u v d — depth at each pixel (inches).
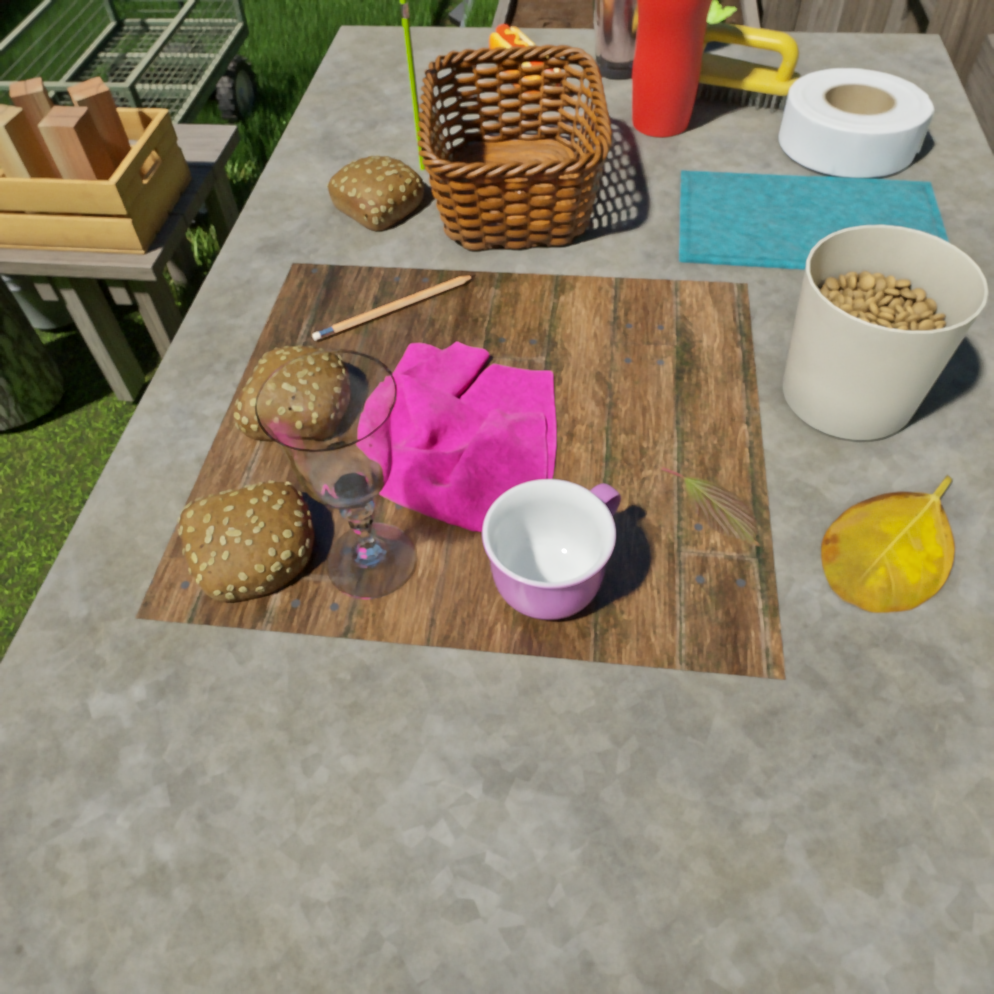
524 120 39.68
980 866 19.67
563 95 38.58
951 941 18.73
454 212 33.69
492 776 21.45
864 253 27.45
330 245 35.91
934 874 19.60
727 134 40.22
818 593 24.39
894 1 64.60
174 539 26.47
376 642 23.97
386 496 26.86
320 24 134.26
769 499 26.58
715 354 30.73
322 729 22.41
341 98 43.92
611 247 35.04
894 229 26.71
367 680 23.25
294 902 19.77
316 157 40.39
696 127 40.73
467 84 38.51
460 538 26.06
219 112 114.96
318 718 22.61
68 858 20.60
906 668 22.84
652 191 37.48
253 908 19.73
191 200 76.39
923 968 18.43
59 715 22.95
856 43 45.50
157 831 20.92
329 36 127.11
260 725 22.55
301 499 25.95
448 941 19.13
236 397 30.32
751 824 20.46
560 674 23.13
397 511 26.81
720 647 23.40
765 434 28.28
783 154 38.94
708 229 35.31
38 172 69.97
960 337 24.52
